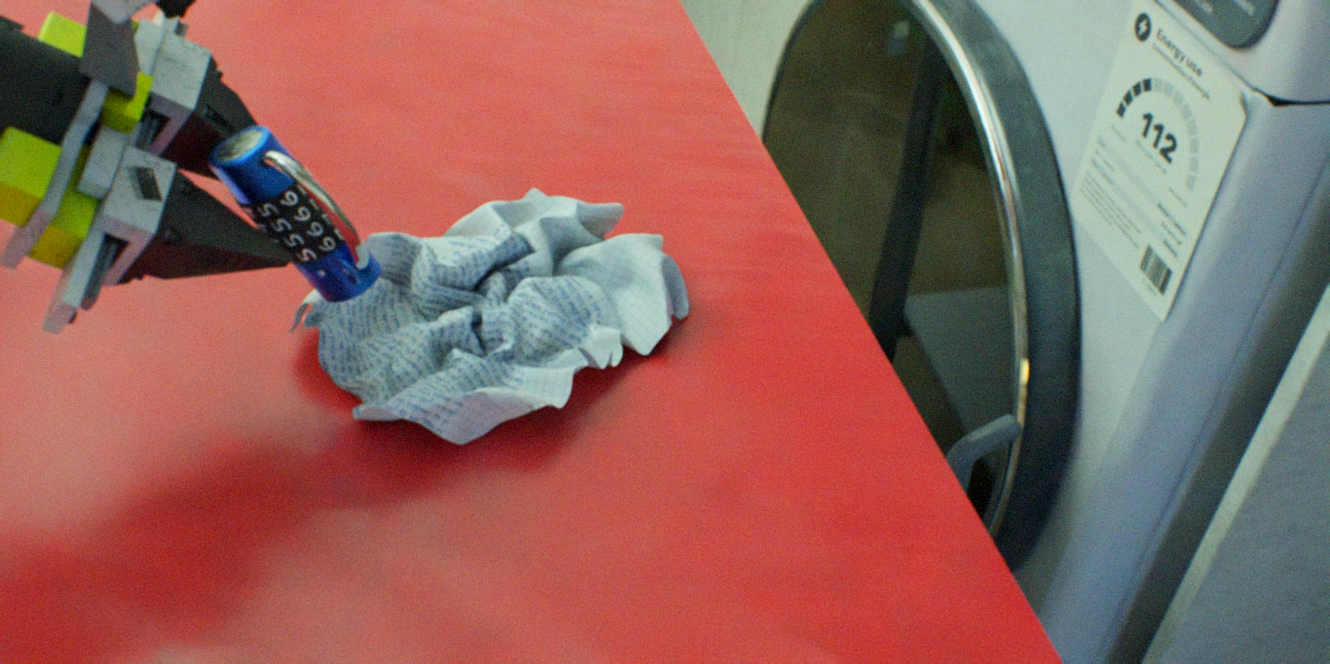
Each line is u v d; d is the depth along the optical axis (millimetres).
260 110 904
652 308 759
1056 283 1084
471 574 630
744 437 712
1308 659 1204
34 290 752
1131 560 1153
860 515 677
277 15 1000
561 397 700
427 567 631
